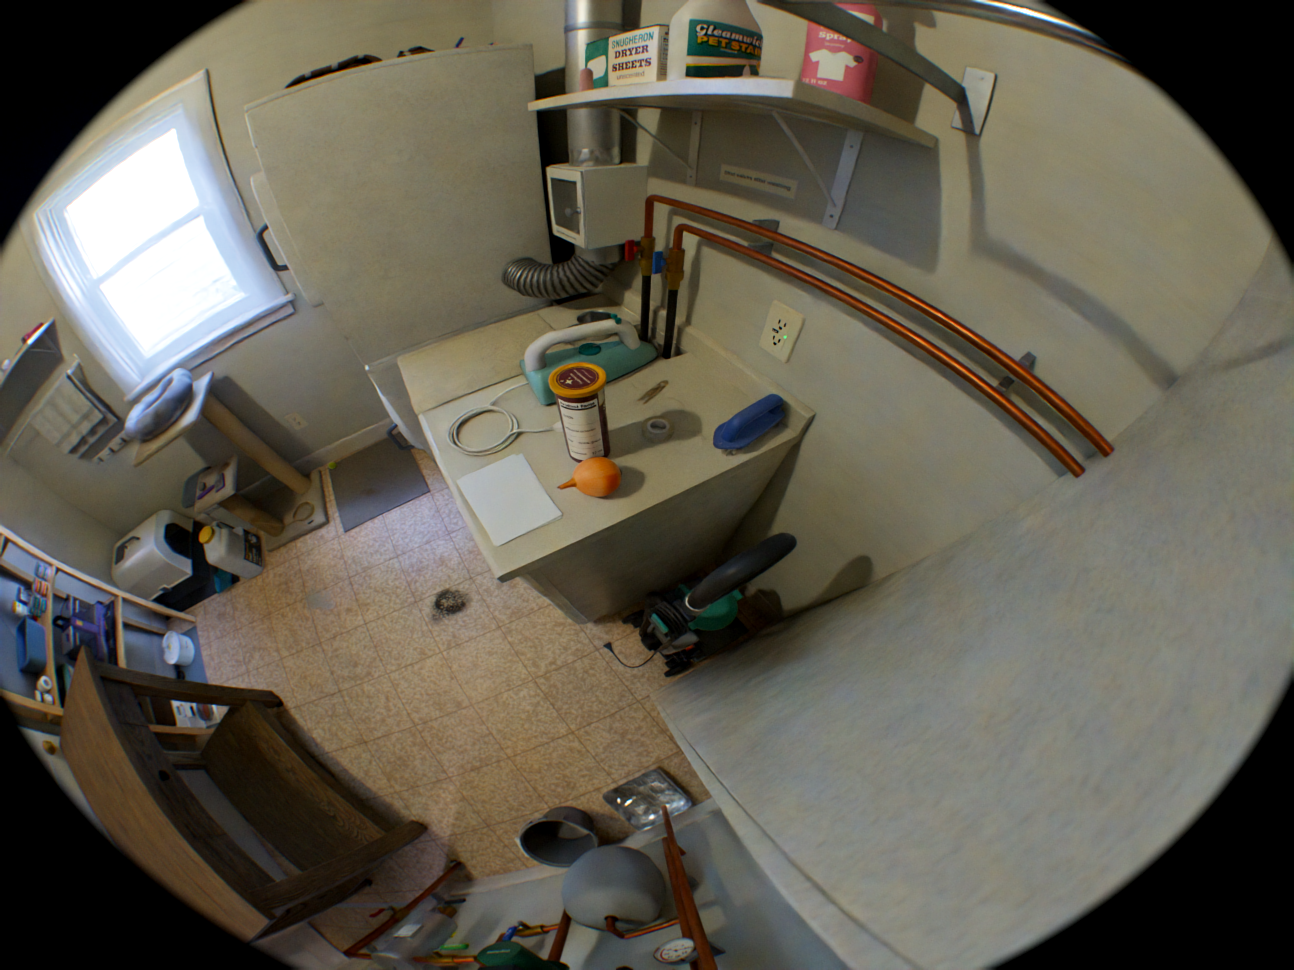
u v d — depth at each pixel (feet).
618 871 1.315
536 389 2.204
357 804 2.122
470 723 3.411
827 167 1.109
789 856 0.283
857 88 0.563
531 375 2.204
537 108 1.116
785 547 1.290
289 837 1.434
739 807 0.510
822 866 0.227
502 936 0.730
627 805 2.896
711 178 1.612
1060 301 0.741
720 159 1.470
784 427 2.299
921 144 0.708
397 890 1.600
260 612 3.865
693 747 1.093
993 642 0.546
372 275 2.236
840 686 0.928
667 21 0.800
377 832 1.868
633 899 1.046
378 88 0.994
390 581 4.410
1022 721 0.278
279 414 4.334
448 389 2.410
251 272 2.622
